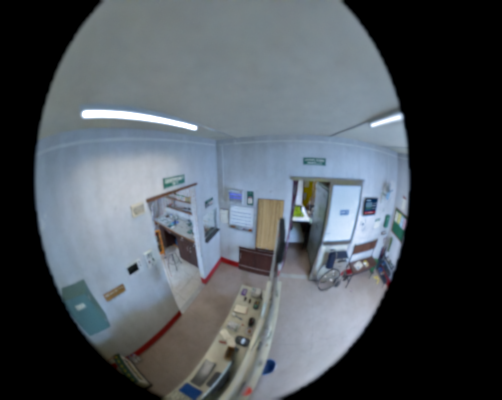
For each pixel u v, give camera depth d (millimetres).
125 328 505
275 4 112
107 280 583
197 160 2067
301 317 1112
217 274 2606
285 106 791
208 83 546
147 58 276
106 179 750
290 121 1152
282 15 140
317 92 475
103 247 646
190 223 2904
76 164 430
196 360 696
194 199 2056
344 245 1384
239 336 764
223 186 2679
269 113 991
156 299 1126
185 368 509
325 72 290
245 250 2505
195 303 1814
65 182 309
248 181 2401
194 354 799
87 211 537
